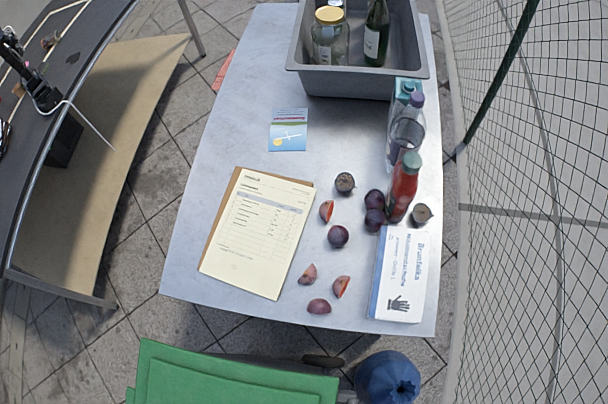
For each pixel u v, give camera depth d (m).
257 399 0.650
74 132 1.779
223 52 2.310
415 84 0.761
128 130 1.813
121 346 1.546
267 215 0.857
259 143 0.957
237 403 0.648
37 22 1.488
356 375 1.246
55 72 1.160
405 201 0.709
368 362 1.239
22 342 1.542
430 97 0.982
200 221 0.878
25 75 0.849
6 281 1.723
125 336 1.569
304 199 0.867
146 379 0.689
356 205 0.864
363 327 0.746
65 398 1.401
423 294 0.702
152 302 1.640
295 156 0.931
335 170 0.906
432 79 1.010
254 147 0.953
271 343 1.531
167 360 0.709
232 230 0.849
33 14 1.571
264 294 0.781
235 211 0.868
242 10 2.517
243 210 0.867
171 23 2.561
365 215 0.821
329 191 0.884
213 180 0.922
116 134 1.813
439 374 1.400
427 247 0.742
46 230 1.603
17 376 1.440
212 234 0.849
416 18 0.915
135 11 2.765
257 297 0.792
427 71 0.822
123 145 1.772
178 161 1.963
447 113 1.959
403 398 0.972
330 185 0.890
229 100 1.030
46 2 1.656
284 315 0.771
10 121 1.087
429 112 0.960
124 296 1.659
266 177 0.899
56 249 1.549
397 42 1.079
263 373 0.690
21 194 0.915
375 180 0.886
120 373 1.483
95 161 1.752
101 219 1.598
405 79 0.770
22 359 1.491
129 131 1.809
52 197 1.689
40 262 1.524
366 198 0.824
